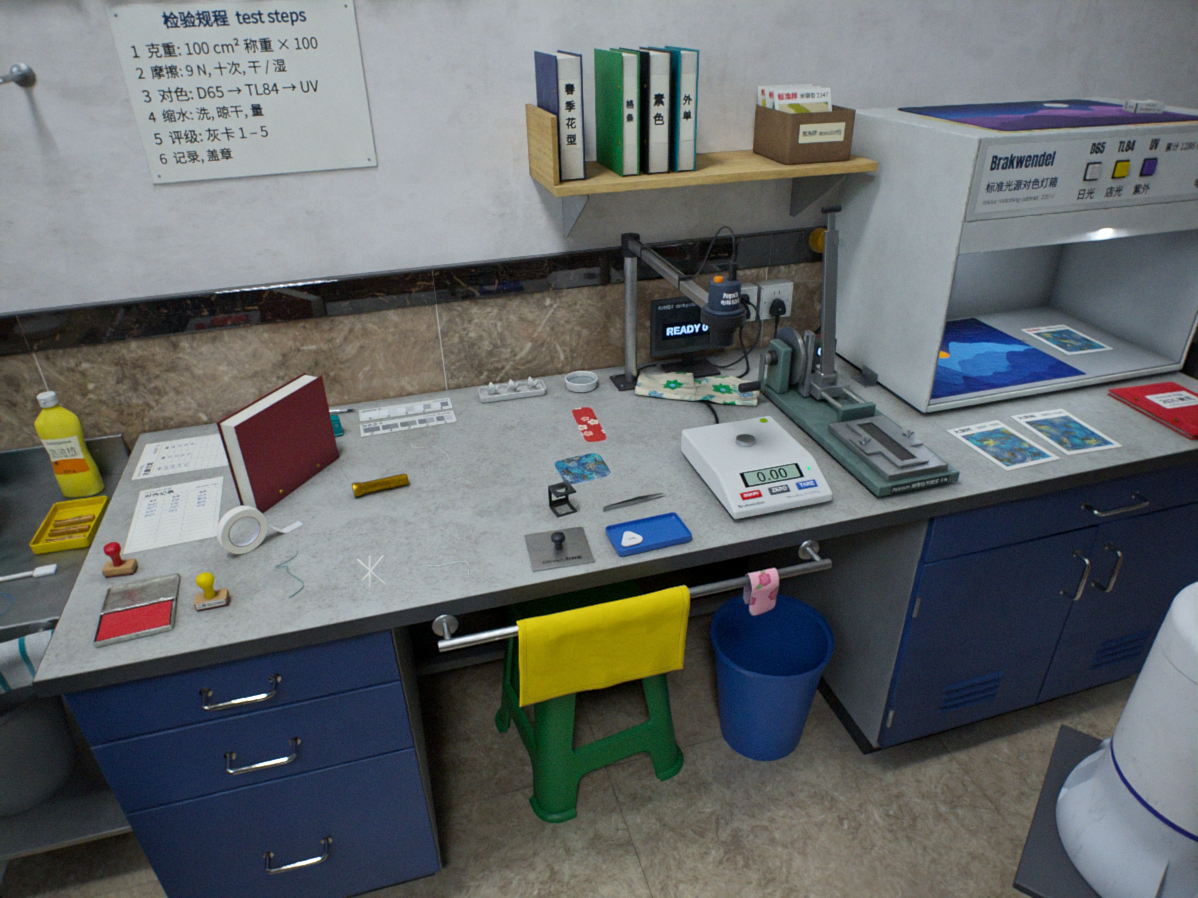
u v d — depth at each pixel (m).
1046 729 1.948
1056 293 2.133
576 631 1.221
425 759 1.687
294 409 1.442
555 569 1.261
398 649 1.322
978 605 1.629
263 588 1.234
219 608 1.195
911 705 1.731
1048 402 1.728
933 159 1.514
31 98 1.383
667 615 1.263
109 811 1.602
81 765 1.702
